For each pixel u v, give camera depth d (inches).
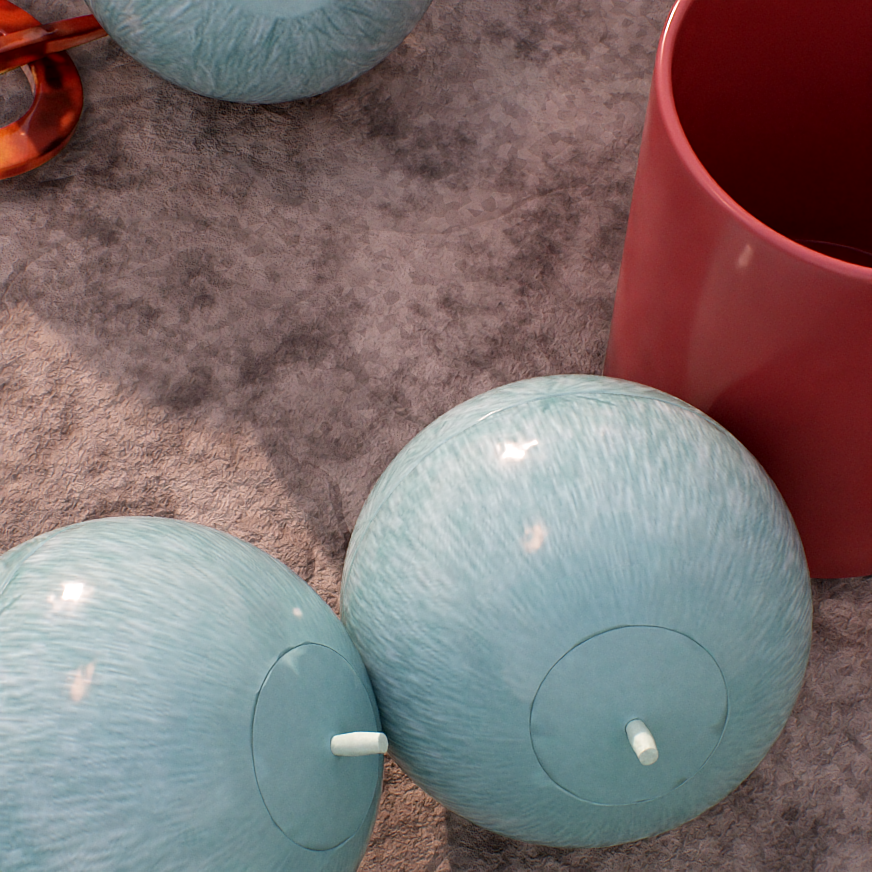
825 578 19.01
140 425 19.61
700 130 18.76
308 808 15.47
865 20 18.33
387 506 16.60
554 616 15.66
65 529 16.32
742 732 16.21
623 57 21.67
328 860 15.73
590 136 21.21
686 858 17.86
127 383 19.81
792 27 18.30
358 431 19.63
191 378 19.85
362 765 15.94
